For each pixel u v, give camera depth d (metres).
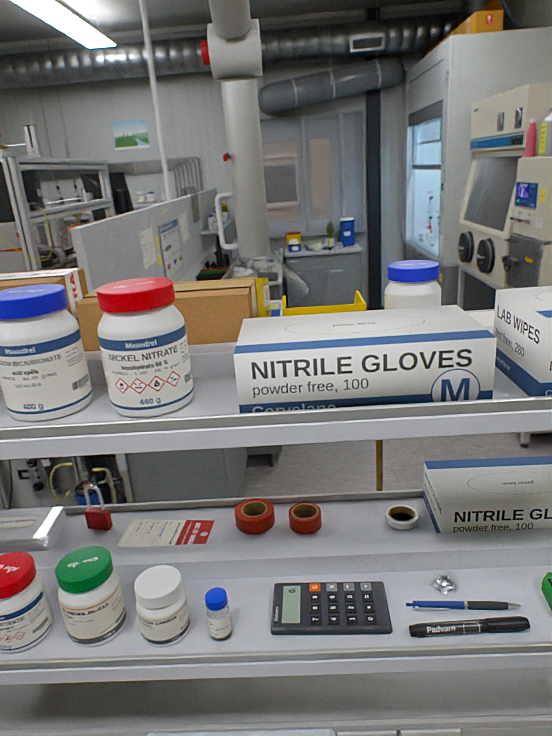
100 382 0.658
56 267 2.454
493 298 4.969
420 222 6.364
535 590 0.692
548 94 3.238
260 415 0.513
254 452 3.519
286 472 3.479
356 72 5.650
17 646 0.655
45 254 2.398
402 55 5.961
